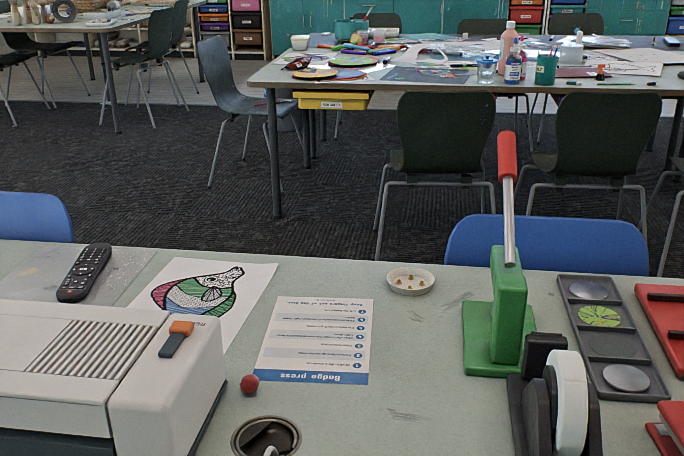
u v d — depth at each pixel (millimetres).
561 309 978
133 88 5612
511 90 2557
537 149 3910
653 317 920
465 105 2192
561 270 1116
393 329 935
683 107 3381
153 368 684
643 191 2374
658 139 4060
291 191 3332
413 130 2262
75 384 661
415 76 2739
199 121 4597
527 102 3727
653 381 815
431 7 5099
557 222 1107
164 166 3718
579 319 947
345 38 3594
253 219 3014
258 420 764
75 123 4594
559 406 620
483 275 1077
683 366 814
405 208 3108
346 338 915
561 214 3018
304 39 3348
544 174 3511
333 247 2735
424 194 3270
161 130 4400
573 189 3304
